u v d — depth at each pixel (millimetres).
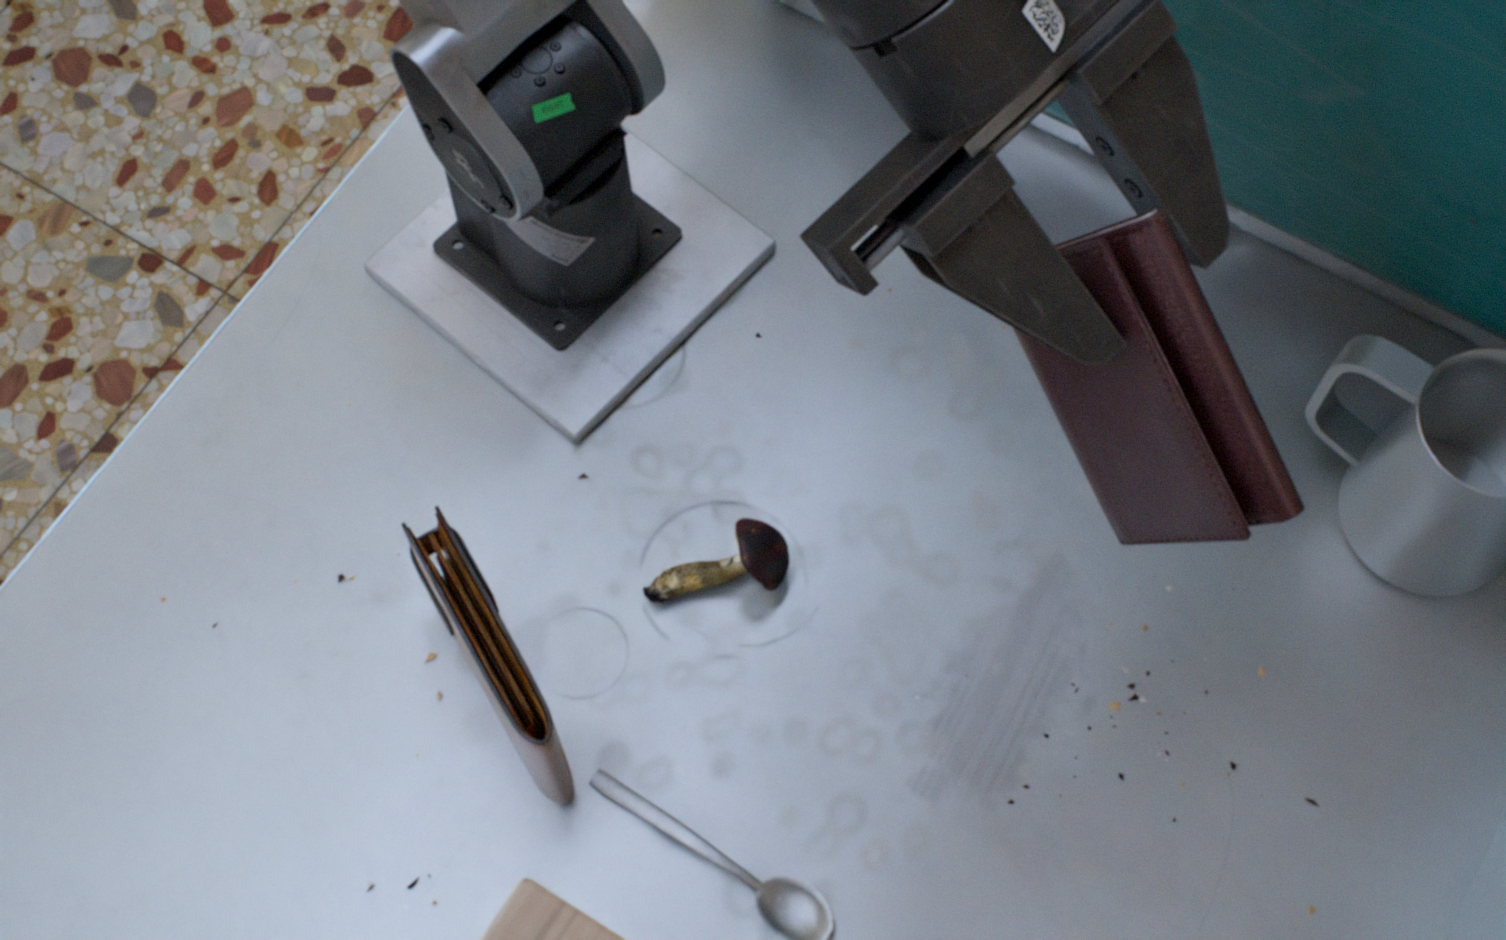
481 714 835
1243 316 918
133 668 844
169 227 2000
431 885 803
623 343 902
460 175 810
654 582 848
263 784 822
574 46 788
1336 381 840
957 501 877
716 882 803
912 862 806
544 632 851
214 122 2056
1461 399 839
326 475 884
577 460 887
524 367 896
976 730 831
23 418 1905
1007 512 875
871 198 565
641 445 890
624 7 793
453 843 810
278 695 839
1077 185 950
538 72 782
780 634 850
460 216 905
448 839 811
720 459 887
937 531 871
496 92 778
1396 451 812
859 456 887
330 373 906
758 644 848
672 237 922
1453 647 846
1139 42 566
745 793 819
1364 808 816
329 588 860
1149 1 566
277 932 795
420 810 817
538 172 789
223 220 2003
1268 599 856
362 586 860
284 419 896
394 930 795
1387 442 825
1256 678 840
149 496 880
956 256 574
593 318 903
